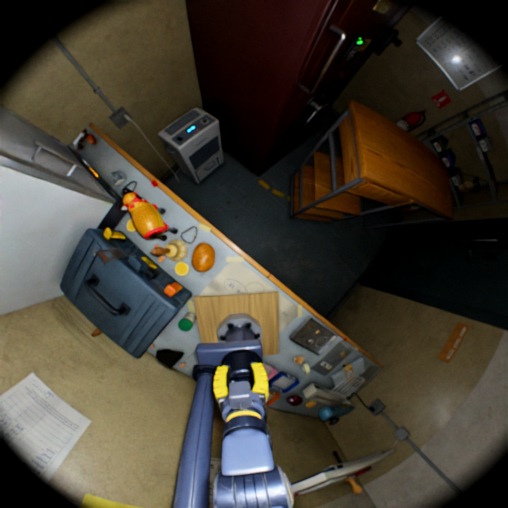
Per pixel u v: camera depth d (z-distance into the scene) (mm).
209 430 177
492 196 524
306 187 1188
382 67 544
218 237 502
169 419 309
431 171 576
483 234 657
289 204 1436
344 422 649
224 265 515
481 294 542
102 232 322
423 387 482
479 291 565
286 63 284
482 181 653
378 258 1715
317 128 1069
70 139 300
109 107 330
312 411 710
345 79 490
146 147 739
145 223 334
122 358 388
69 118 226
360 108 450
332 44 198
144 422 247
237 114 689
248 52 280
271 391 606
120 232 382
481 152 407
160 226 368
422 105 623
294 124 751
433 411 339
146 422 251
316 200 988
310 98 537
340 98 1129
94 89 208
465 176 791
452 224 934
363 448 422
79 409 146
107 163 381
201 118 682
